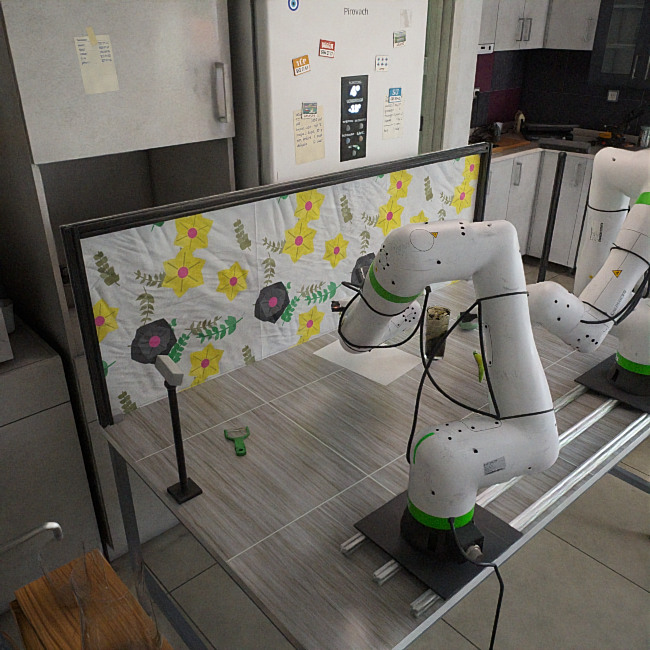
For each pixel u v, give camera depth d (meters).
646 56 3.987
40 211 1.601
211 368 1.876
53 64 1.485
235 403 1.774
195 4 1.667
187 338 1.779
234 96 1.894
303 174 1.956
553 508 1.404
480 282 1.272
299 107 1.858
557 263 4.846
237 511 1.392
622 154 1.623
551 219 2.219
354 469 1.521
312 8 1.772
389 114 2.122
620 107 4.501
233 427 1.672
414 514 1.247
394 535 1.295
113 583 1.059
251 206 1.767
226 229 1.738
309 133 1.916
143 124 1.683
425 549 1.245
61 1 1.451
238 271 1.816
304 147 1.922
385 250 1.225
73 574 1.076
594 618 2.012
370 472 1.511
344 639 1.109
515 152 4.183
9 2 1.383
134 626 0.985
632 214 1.534
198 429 1.664
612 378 1.823
